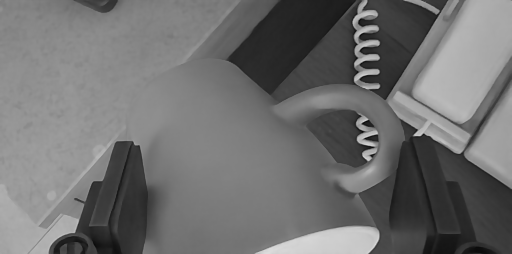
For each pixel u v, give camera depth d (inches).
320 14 23.31
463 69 13.47
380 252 15.95
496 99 14.18
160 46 16.66
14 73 18.64
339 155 16.57
